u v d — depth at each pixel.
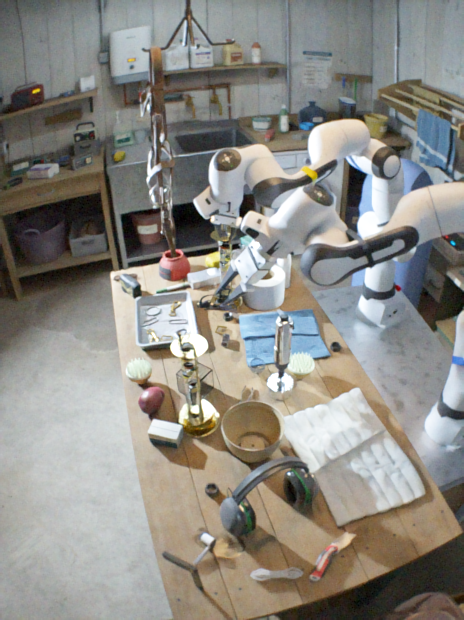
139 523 1.817
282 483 1.115
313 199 0.933
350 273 0.934
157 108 1.101
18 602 1.407
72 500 1.888
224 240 1.528
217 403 1.340
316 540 0.975
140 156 2.879
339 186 3.273
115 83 2.725
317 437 1.206
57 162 2.965
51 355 2.691
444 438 1.206
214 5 2.742
